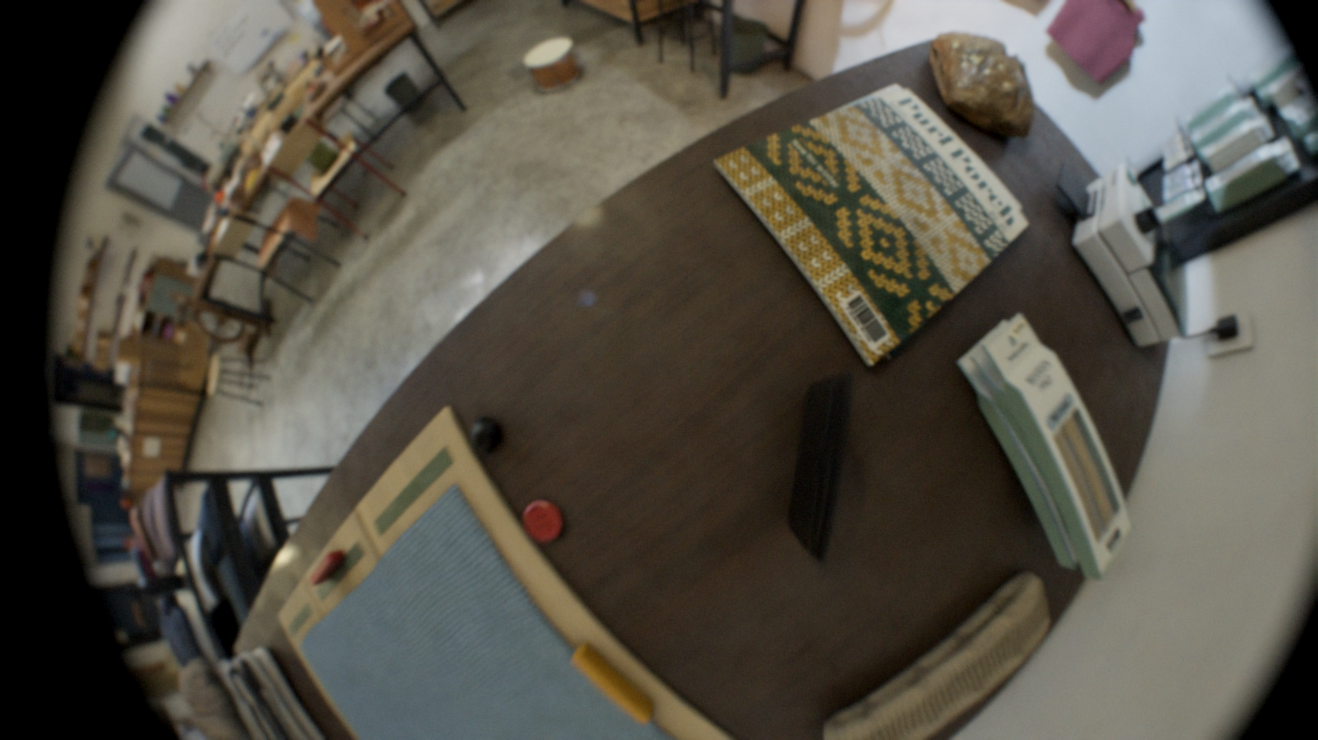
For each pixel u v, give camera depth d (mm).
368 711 146
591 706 175
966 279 239
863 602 201
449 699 166
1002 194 259
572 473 224
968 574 200
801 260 242
